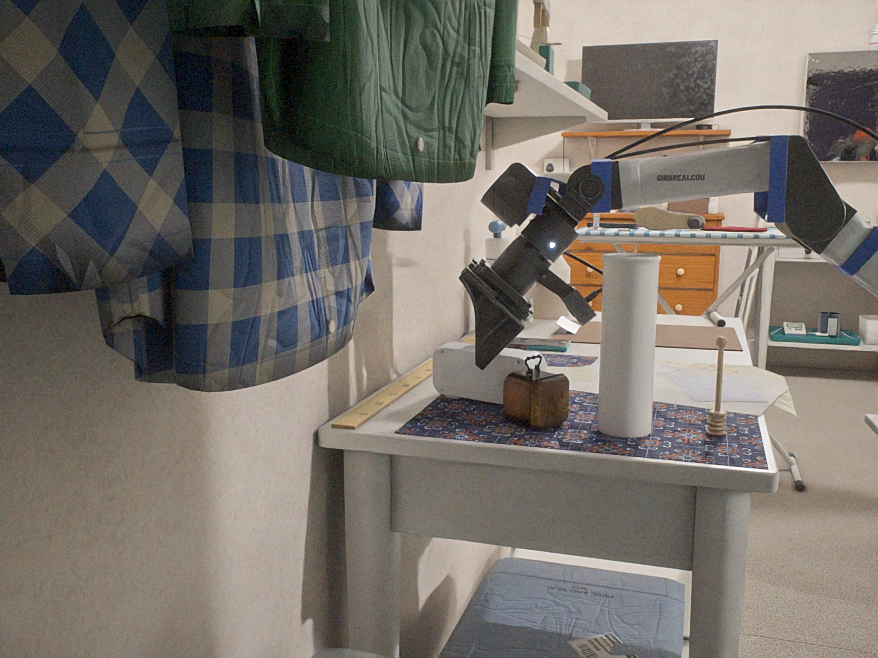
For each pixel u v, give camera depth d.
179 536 0.727
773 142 0.943
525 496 0.948
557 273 1.723
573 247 4.610
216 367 0.464
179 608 0.733
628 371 0.918
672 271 4.473
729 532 0.870
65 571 0.596
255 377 0.500
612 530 0.924
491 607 1.319
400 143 0.500
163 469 0.700
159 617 0.706
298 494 0.944
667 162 0.989
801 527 2.551
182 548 0.732
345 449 0.963
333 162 0.472
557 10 4.856
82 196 0.349
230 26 0.344
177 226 0.404
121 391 0.643
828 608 2.067
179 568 0.730
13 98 0.339
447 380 1.096
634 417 0.927
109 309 0.419
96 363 0.615
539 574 1.433
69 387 0.590
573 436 0.939
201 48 0.421
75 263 0.353
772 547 2.411
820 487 2.884
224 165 0.444
